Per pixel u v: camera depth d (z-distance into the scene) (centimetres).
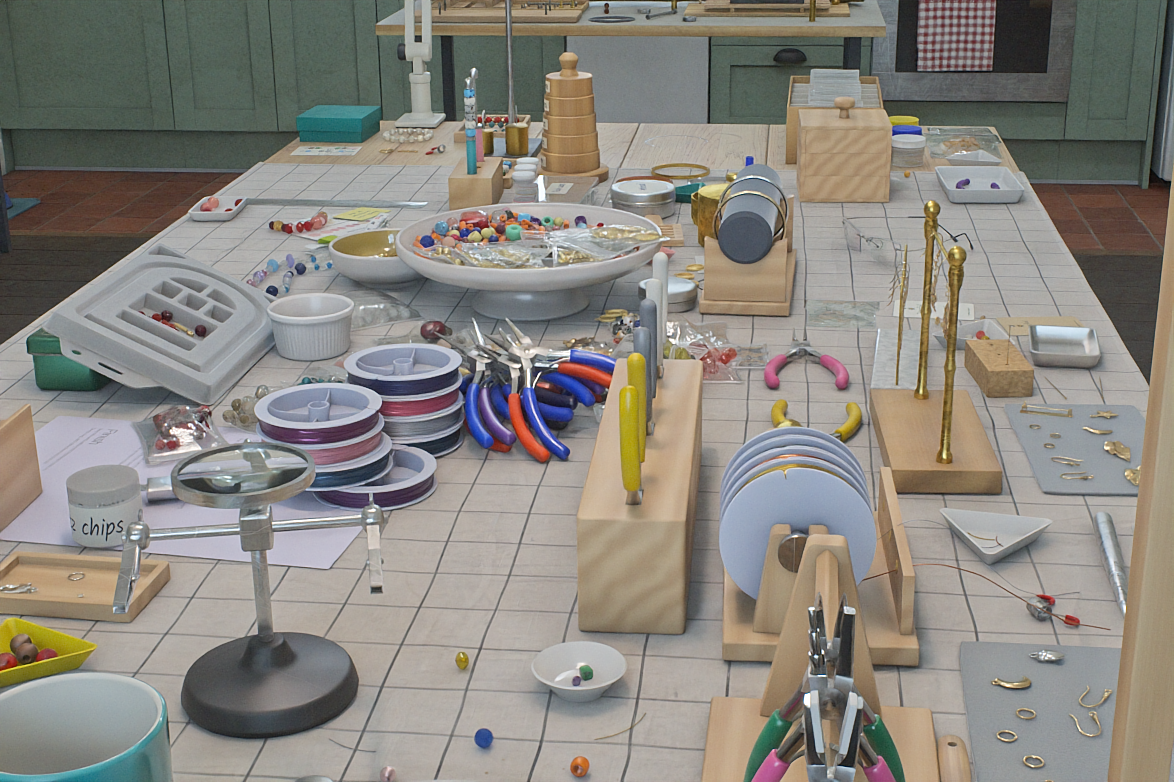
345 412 113.3
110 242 471.7
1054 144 523.0
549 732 83.2
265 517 82.9
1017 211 183.0
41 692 68.3
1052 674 87.5
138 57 541.4
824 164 186.6
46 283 433.2
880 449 117.0
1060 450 116.8
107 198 523.3
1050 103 512.5
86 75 545.4
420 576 99.9
